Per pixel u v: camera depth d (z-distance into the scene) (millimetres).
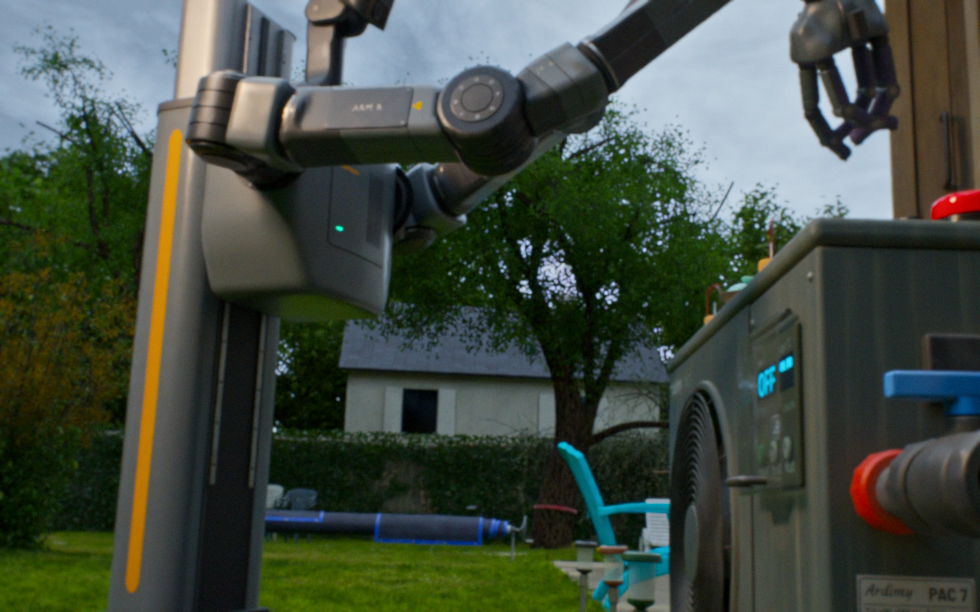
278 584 6517
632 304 20746
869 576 1015
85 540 15326
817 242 1083
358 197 1579
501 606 5362
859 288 1071
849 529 1024
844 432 1042
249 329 1646
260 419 1659
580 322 20307
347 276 1542
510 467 22943
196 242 1561
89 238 21078
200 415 1531
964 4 2277
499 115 1249
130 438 1526
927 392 848
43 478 9660
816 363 1064
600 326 21651
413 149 1317
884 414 1046
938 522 834
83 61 18804
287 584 6766
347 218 1549
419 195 1764
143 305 1565
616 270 19183
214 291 1535
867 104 1319
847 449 1039
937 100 2424
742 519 1368
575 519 22866
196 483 1516
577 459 5453
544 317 20407
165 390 1518
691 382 1774
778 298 1221
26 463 9435
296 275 1473
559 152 19634
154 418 1515
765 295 1283
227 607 1565
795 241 1134
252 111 1350
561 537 19731
